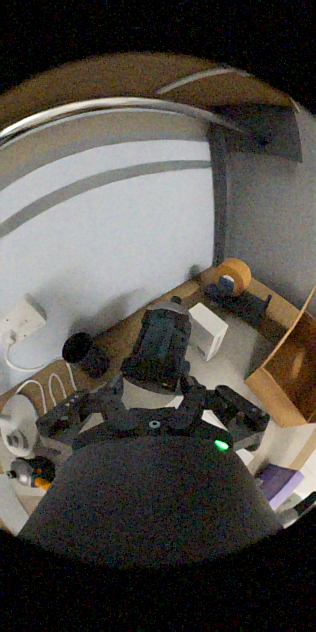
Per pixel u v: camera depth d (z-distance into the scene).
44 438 0.057
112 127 0.140
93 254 0.290
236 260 0.323
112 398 0.093
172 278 0.454
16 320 0.236
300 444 0.116
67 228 0.232
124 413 0.072
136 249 0.335
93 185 0.207
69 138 0.127
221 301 0.381
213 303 0.405
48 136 0.106
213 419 0.227
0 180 0.112
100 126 0.131
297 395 0.188
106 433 0.064
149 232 0.324
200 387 0.110
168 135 0.185
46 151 0.125
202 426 0.065
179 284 0.488
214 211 0.375
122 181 0.225
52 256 0.247
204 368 0.300
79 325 0.375
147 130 0.165
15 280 0.227
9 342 0.219
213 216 0.386
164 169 0.240
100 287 0.345
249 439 0.052
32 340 0.318
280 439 0.149
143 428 0.069
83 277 0.308
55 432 0.063
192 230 0.381
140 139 0.176
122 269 0.348
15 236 0.186
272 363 0.255
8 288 0.225
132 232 0.304
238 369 0.277
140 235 0.318
